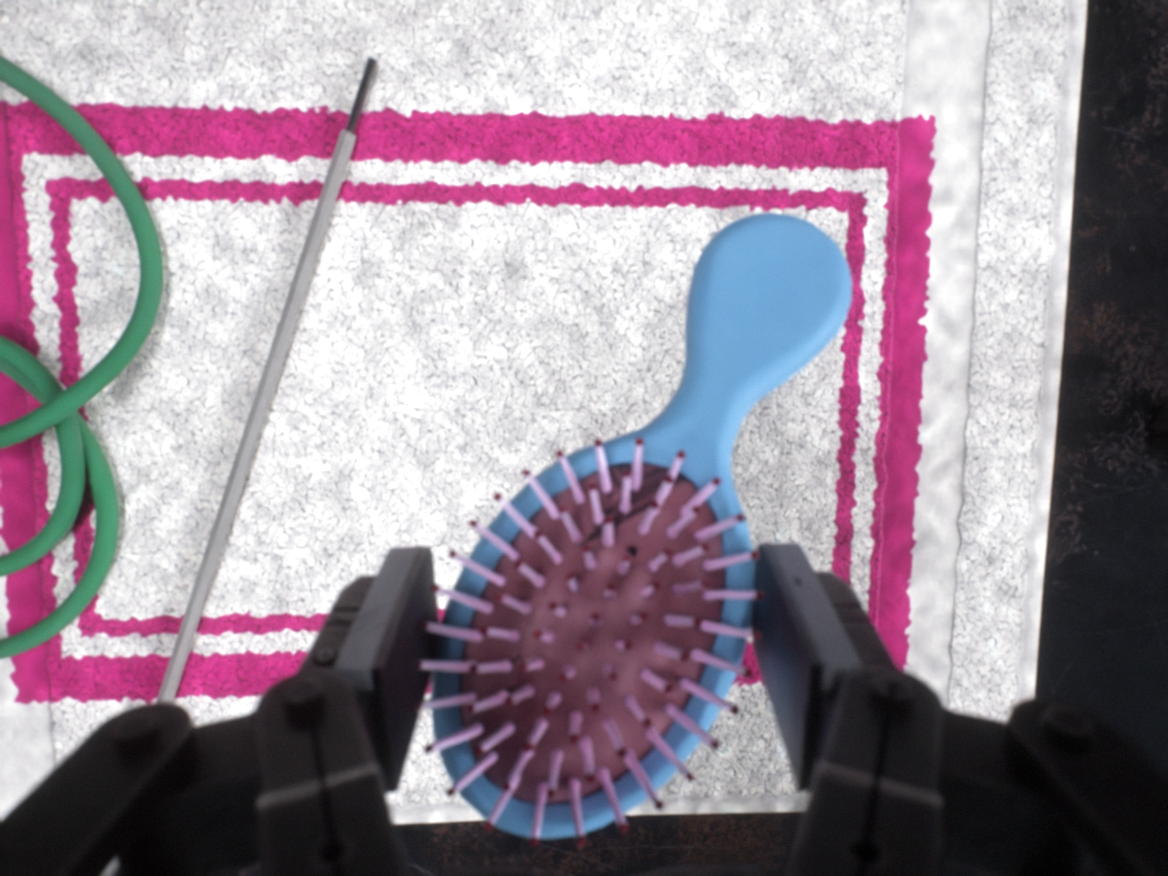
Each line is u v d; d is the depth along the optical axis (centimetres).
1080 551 31.1
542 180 27.7
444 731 14.0
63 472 26.5
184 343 27.5
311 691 10.0
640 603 14.0
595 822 13.6
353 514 28.5
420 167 27.4
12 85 25.6
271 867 7.2
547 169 27.6
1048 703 9.8
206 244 27.2
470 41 27.0
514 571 14.5
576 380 28.6
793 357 15.4
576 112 27.5
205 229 27.1
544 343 28.3
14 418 27.3
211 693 28.9
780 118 28.0
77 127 25.8
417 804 29.9
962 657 30.8
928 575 30.3
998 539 30.4
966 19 28.1
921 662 30.7
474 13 26.9
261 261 27.3
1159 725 32.2
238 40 26.5
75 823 8.4
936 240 28.9
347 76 26.9
